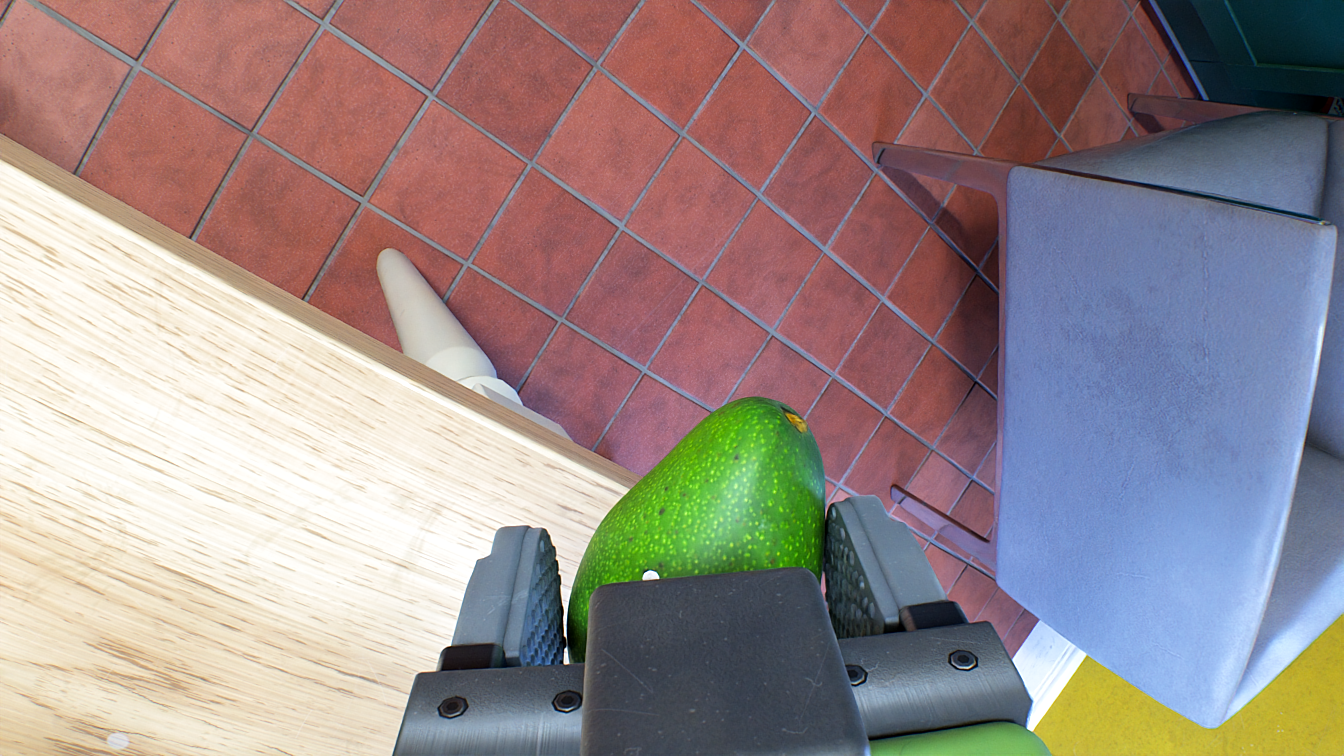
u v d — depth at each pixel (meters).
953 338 1.471
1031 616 1.911
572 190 1.079
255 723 0.316
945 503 1.614
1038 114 1.389
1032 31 1.322
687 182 1.143
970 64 1.288
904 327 1.410
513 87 0.997
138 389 0.256
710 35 1.084
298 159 0.916
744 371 1.293
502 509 0.334
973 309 1.470
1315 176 1.072
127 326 0.249
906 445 1.507
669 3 1.044
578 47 1.014
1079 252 0.928
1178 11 1.397
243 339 0.268
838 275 1.310
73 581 0.264
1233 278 0.748
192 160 0.860
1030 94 1.367
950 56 1.268
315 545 0.304
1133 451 0.936
